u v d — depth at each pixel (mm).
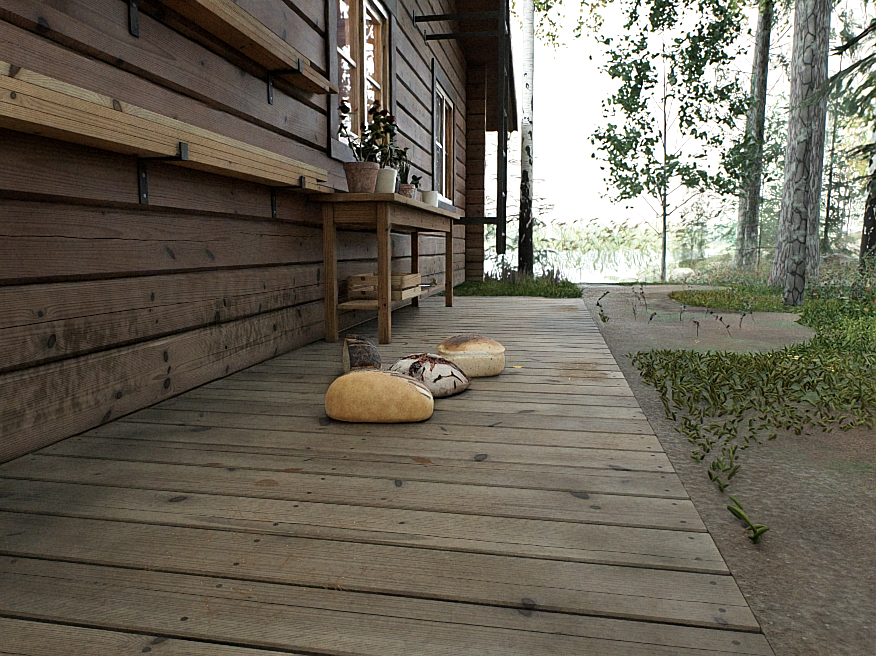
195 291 1813
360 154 2688
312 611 707
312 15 2623
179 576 782
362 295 2938
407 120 4336
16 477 1119
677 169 10757
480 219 4545
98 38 1407
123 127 1335
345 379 1479
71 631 670
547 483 1090
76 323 1362
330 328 2678
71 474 1130
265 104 2220
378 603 723
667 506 994
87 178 1384
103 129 1277
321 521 938
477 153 7139
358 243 3315
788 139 6006
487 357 1962
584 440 1336
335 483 1089
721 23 9542
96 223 1415
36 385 1260
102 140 1292
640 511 975
